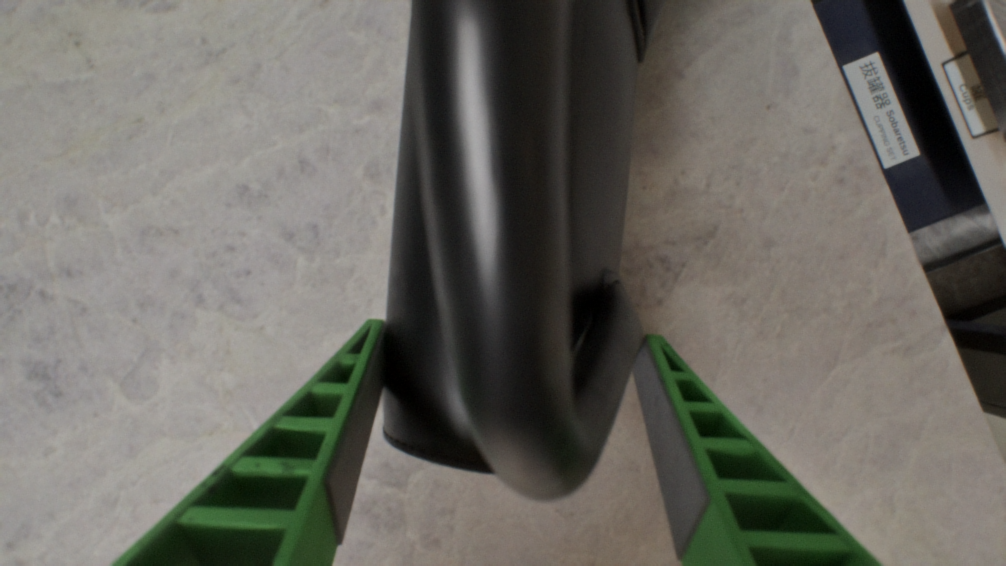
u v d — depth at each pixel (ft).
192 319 0.812
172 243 0.813
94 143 0.816
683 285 0.786
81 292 0.818
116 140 0.815
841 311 0.778
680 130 0.786
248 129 0.808
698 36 0.785
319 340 0.805
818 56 0.779
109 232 0.816
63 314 0.819
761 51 0.781
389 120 0.801
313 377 0.343
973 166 1.361
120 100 0.815
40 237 0.820
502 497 0.796
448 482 0.799
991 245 2.533
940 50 1.324
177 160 0.812
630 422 0.789
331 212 0.804
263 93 0.807
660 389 0.364
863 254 0.777
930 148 2.249
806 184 0.780
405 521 0.801
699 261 0.785
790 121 0.780
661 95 0.787
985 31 1.091
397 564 0.802
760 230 0.782
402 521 0.801
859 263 0.777
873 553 0.777
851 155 0.777
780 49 0.781
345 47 0.803
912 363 0.775
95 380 0.817
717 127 0.784
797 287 0.780
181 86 0.812
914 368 0.775
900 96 2.253
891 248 0.776
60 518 0.820
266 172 0.807
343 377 0.370
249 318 0.809
